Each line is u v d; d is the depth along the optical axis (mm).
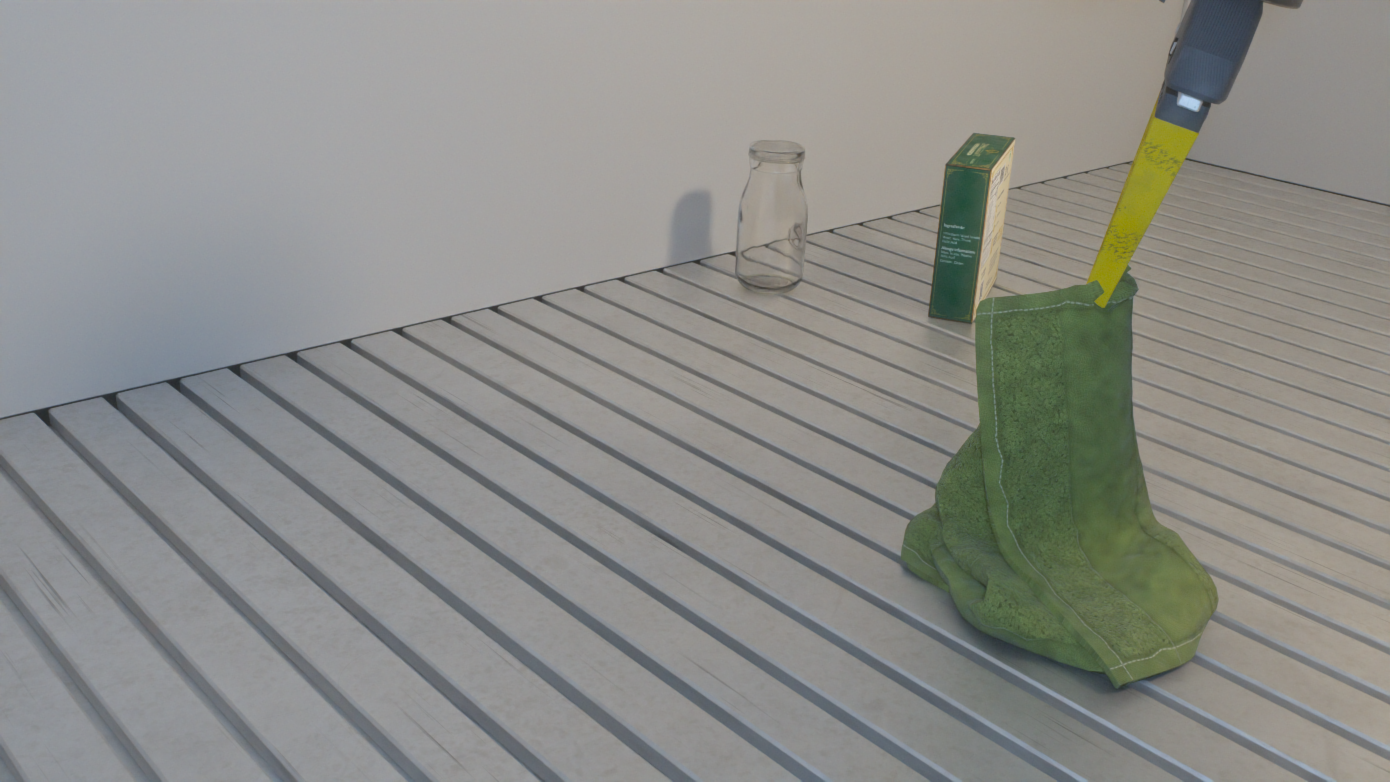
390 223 1044
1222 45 594
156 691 638
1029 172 1577
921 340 1104
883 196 1418
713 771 602
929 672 679
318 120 978
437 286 1090
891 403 984
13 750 595
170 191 924
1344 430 975
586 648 685
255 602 710
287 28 941
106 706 627
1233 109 1681
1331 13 1568
